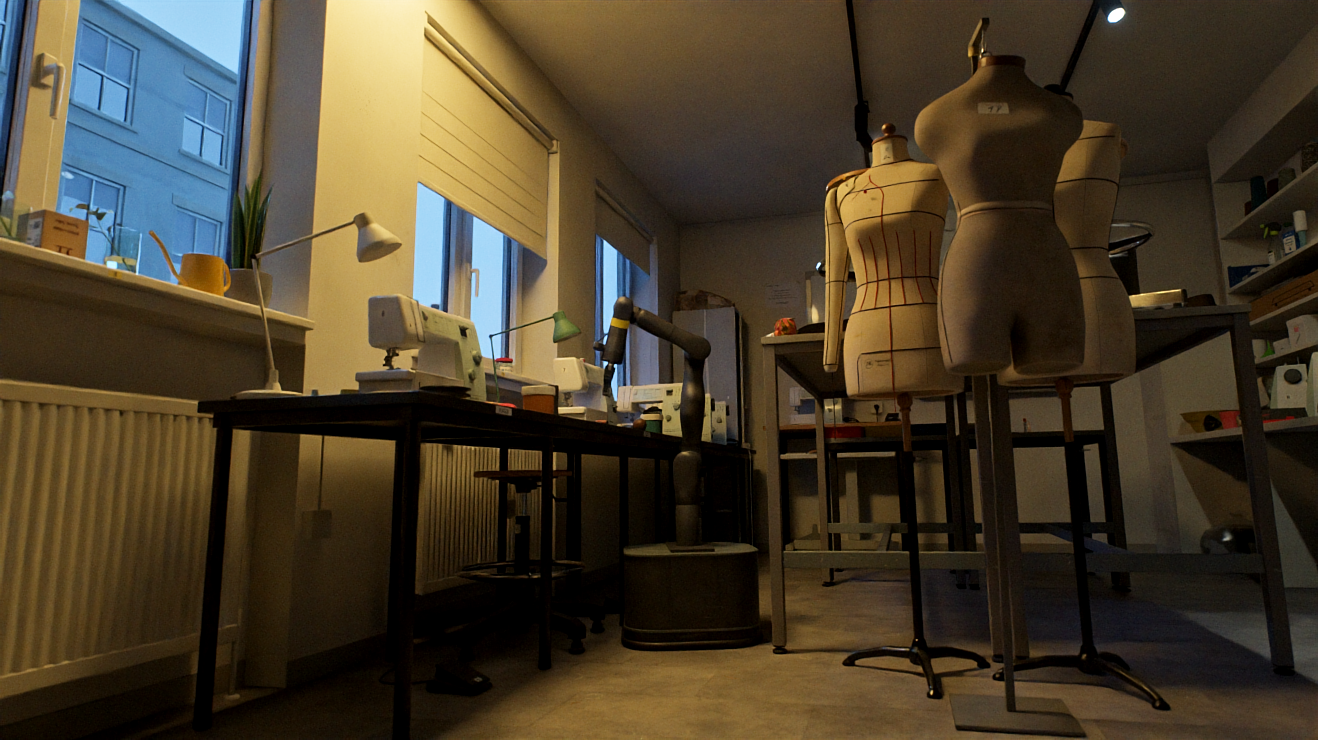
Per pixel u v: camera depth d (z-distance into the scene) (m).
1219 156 4.774
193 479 1.894
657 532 5.043
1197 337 2.487
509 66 3.585
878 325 2.195
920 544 5.483
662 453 4.439
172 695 1.921
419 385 2.003
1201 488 4.655
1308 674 2.053
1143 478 5.174
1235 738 1.575
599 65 3.884
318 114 2.361
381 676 2.187
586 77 3.996
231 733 1.718
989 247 1.701
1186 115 4.549
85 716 1.717
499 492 3.125
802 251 6.034
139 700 1.838
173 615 1.819
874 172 2.326
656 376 5.547
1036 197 1.728
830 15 3.500
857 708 1.829
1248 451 2.158
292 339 2.197
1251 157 4.495
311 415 1.790
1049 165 1.727
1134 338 2.028
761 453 5.880
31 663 1.522
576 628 2.469
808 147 4.887
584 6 3.401
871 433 4.034
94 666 1.633
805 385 3.447
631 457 4.656
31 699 1.619
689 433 2.835
